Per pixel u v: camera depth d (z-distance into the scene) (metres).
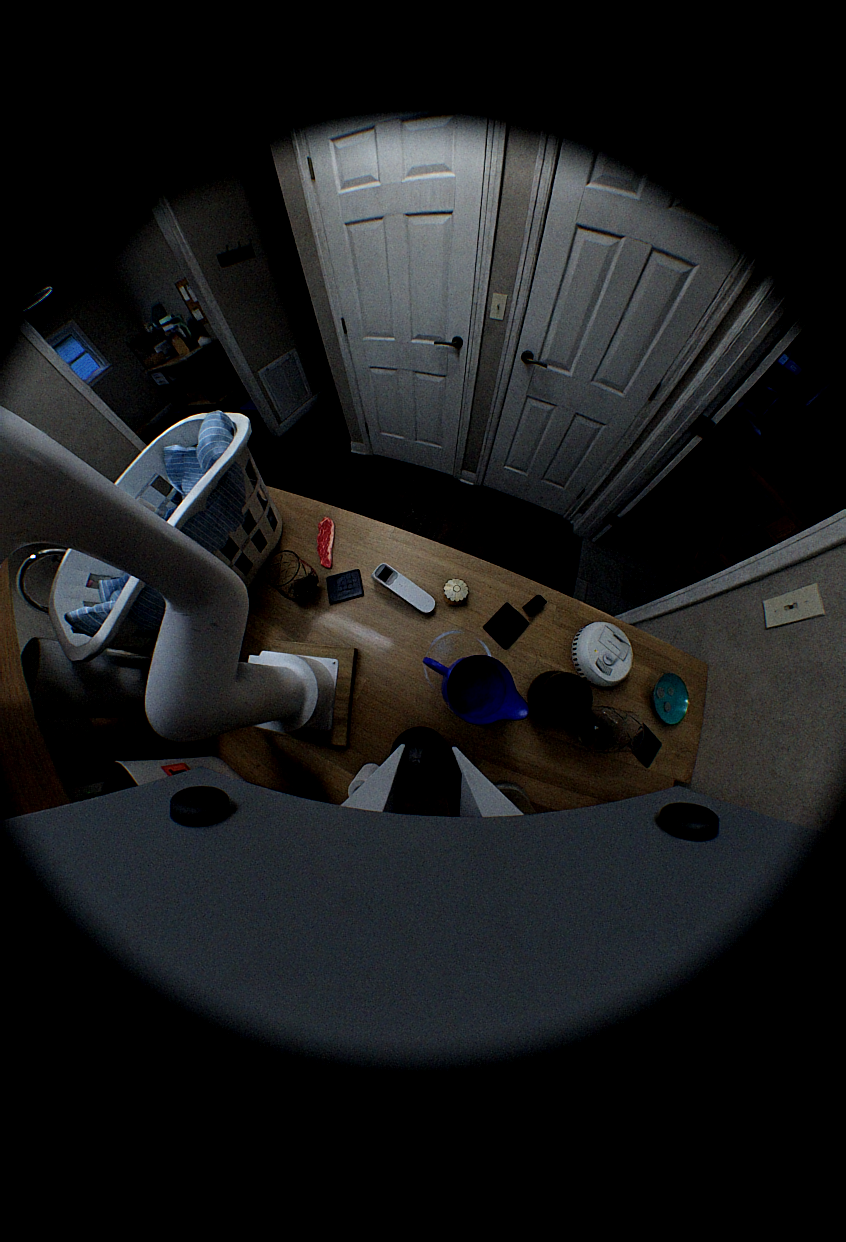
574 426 1.091
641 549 1.600
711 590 0.427
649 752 0.338
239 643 0.206
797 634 0.205
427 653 0.438
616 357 0.694
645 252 0.318
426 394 1.312
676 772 0.320
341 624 0.463
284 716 0.295
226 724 0.182
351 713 0.405
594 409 0.951
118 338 1.687
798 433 0.611
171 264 1.060
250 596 0.493
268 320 1.400
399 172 0.319
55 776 0.052
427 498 1.811
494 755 0.371
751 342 0.299
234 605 0.196
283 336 1.615
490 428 1.345
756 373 0.356
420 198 0.402
